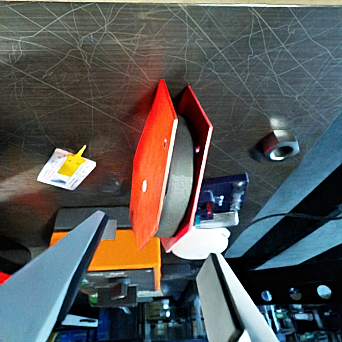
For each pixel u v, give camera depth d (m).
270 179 0.297
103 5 0.129
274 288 1.324
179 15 0.135
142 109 0.191
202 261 0.635
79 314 1.265
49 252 0.054
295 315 5.531
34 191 0.285
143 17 0.135
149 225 0.142
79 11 0.130
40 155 0.230
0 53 0.146
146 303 5.518
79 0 0.127
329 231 2.316
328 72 0.173
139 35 0.143
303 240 2.521
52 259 0.052
